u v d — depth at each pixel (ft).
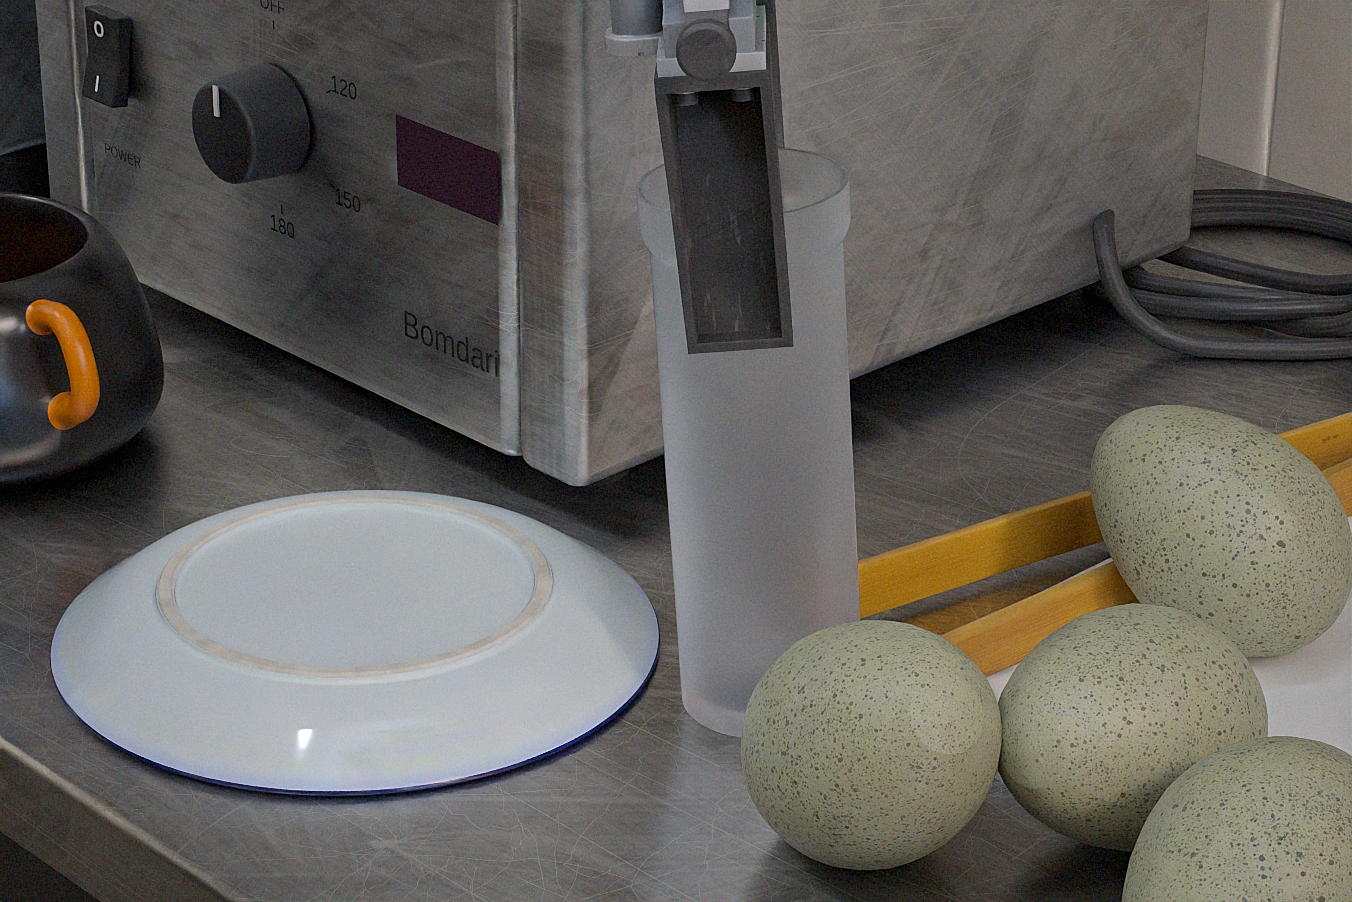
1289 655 2.840
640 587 2.947
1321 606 2.757
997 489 3.164
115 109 3.424
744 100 2.336
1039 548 2.995
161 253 3.440
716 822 2.594
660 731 2.726
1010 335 3.519
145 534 3.056
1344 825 2.262
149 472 3.180
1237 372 3.433
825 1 3.060
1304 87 3.929
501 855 2.546
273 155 3.152
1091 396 3.372
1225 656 2.486
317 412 3.315
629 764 2.676
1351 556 2.782
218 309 3.390
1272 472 2.751
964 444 3.259
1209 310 3.496
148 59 3.350
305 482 3.163
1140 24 3.427
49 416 3.085
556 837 2.571
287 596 2.827
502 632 2.752
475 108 2.975
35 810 2.685
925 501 3.138
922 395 3.370
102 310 3.134
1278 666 2.822
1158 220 3.565
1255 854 2.243
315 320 3.265
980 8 3.228
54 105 3.511
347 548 2.913
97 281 3.138
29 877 3.022
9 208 3.296
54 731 2.716
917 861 2.544
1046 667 2.454
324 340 3.264
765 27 2.403
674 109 2.414
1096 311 3.584
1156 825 2.309
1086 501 3.007
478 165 2.993
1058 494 3.155
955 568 2.941
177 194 3.384
